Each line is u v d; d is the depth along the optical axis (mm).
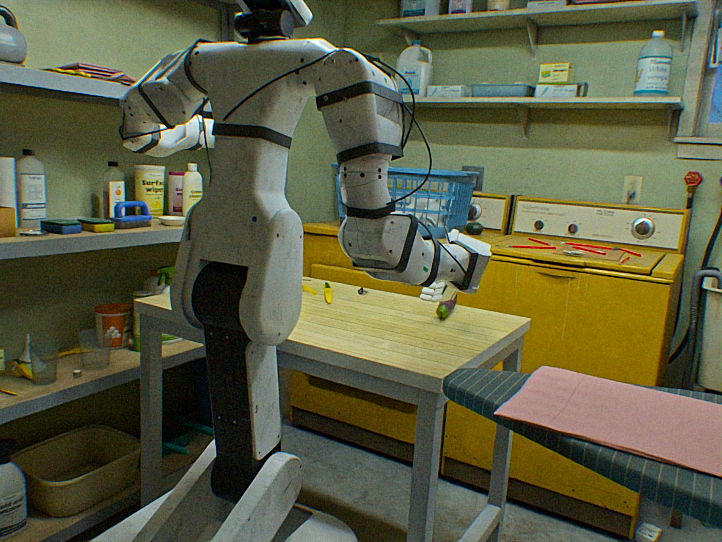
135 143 1457
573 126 2649
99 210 2078
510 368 1697
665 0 2196
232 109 1127
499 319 1670
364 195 1039
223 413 1241
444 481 2324
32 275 1906
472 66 2847
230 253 1142
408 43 2894
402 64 2835
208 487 1298
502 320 1661
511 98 2525
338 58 1014
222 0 2365
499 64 2781
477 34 2816
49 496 1768
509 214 2625
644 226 2337
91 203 2047
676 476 659
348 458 2458
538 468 2106
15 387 1664
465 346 1397
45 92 1841
